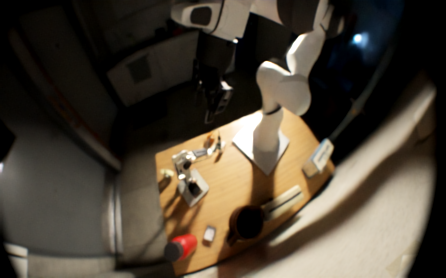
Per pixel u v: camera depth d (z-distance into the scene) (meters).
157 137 1.713
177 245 0.275
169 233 0.476
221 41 0.165
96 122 1.239
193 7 0.113
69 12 0.575
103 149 1.181
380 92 0.471
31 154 0.291
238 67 2.603
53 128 0.543
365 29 1.938
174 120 1.863
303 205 0.524
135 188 1.311
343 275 0.056
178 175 0.464
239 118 1.767
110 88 1.608
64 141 0.666
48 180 0.412
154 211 1.163
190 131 1.716
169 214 0.525
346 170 0.376
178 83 2.217
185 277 0.366
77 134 0.789
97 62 1.239
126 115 2.091
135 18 1.488
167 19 1.741
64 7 0.484
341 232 0.127
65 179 0.594
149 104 2.169
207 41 0.169
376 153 0.190
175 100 2.132
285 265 0.177
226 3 0.123
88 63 1.127
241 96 2.031
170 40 1.602
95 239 0.695
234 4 0.124
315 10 0.092
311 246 0.173
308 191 0.504
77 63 0.898
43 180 0.364
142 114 2.028
